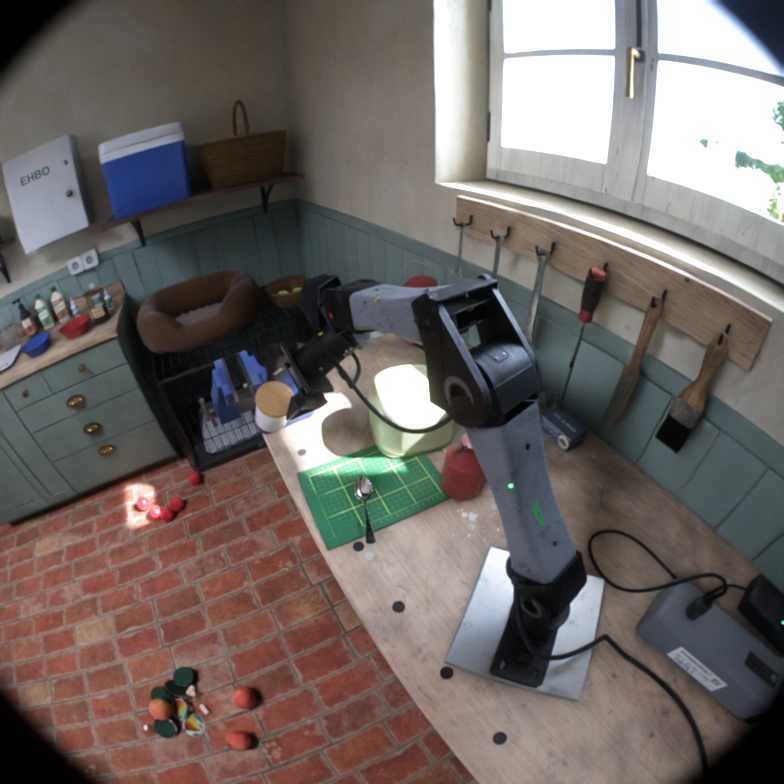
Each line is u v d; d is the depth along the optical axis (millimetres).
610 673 353
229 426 1948
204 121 1373
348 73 1007
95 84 956
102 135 1126
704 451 504
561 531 351
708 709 257
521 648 392
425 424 661
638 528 535
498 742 305
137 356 1576
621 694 324
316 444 733
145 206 1203
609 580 464
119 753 621
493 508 601
